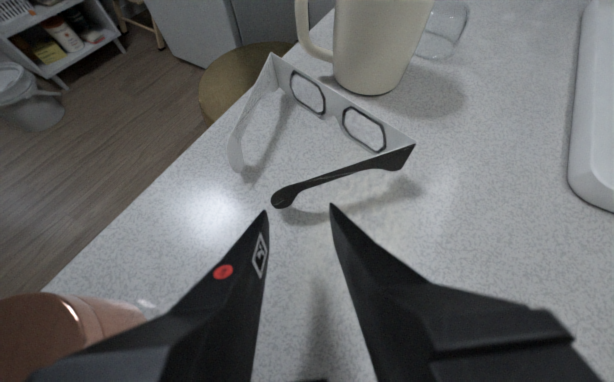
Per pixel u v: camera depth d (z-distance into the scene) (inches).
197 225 6.83
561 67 10.14
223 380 2.52
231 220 6.90
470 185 7.44
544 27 11.57
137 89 62.36
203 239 6.64
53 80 64.05
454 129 8.52
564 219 6.91
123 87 62.72
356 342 5.49
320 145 8.19
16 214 45.81
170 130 55.74
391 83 8.83
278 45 48.46
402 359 2.26
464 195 7.28
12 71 51.16
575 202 7.16
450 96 9.32
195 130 55.73
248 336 3.28
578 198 7.23
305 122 8.68
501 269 6.25
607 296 5.95
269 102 9.17
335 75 9.40
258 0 50.82
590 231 6.74
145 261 6.36
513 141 8.26
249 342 3.32
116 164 51.24
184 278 6.15
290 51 10.69
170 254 6.44
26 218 45.43
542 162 7.85
